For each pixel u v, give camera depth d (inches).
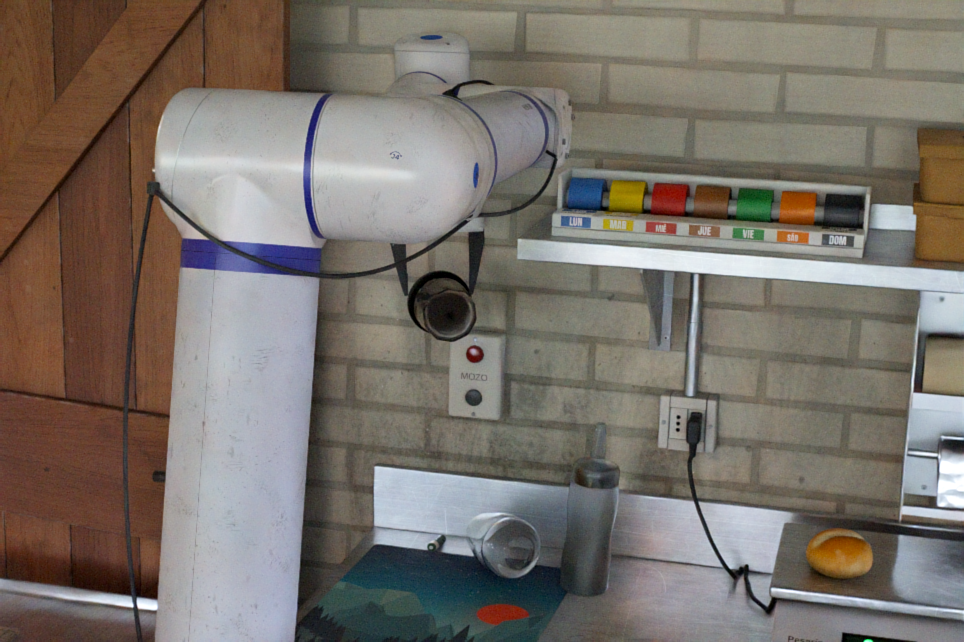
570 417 97.10
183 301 59.54
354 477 101.53
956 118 87.93
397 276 97.99
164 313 95.98
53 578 103.42
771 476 94.87
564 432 97.43
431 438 99.66
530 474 98.56
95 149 95.42
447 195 57.81
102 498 99.70
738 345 93.69
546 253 84.55
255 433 58.68
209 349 58.61
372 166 57.21
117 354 97.89
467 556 96.46
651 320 90.75
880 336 91.49
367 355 99.56
